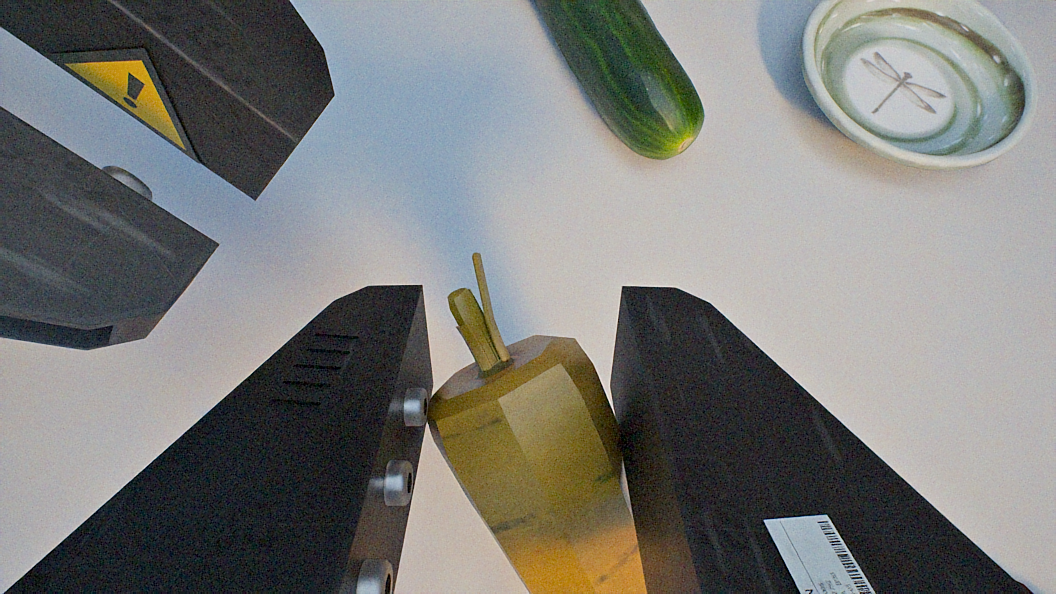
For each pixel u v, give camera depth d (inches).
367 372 3.35
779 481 2.74
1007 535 7.71
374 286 4.11
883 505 2.64
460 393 3.76
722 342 3.62
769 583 2.32
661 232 8.96
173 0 2.77
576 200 9.07
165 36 2.72
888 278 8.89
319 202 8.83
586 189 9.14
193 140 3.41
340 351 3.49
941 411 8.23
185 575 2.34
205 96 2.97
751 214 9.14
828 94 8.87
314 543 2.45
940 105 9.63
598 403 3.94
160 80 3.00
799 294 8.72
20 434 7.50
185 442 2.92
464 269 8.58
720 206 9.16
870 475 2.78
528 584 3.92
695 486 2.71
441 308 8.36
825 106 8.85
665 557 2.86
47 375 7.77
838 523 2.56
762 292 8.70
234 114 3.01
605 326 8.40
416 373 3.91
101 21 2.76
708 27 10.38
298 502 2.62
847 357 8.43
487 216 8.90
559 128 9.50
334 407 3.12
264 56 3.00
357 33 9.94
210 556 2.40
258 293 8.30
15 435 7.49
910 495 2.69
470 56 9.90
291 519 2.55
